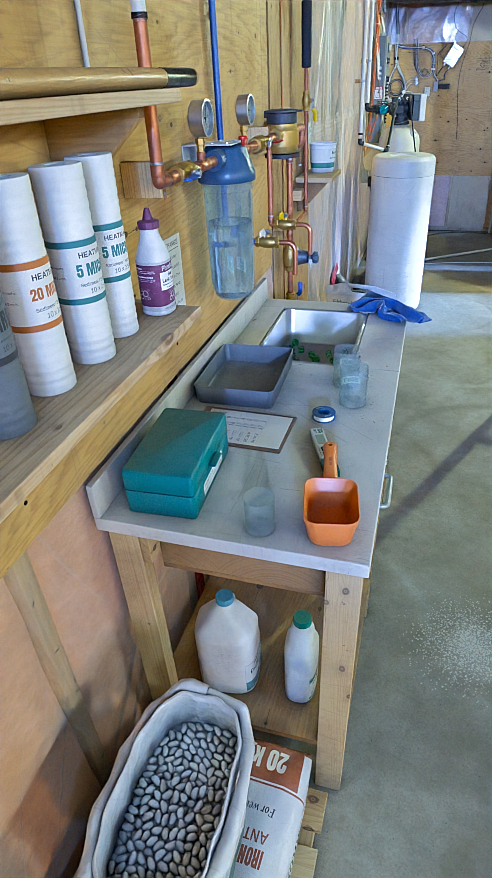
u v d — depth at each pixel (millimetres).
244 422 1274
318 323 1886
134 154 1008
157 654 1264
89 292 709
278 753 1185
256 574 1072
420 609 1852
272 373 1478
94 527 1078
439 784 1386
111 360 767
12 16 674
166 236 1179
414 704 1572
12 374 580
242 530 979
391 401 1333
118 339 829
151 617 1188
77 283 697
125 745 951
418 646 1733
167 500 995
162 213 1148
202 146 1076
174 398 1287
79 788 1127
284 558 940
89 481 1035
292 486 1077
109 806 861
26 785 948
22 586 878
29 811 957
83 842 1164
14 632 887
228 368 1515
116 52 906
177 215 1219
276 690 1397
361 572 907
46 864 1034
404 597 1898
